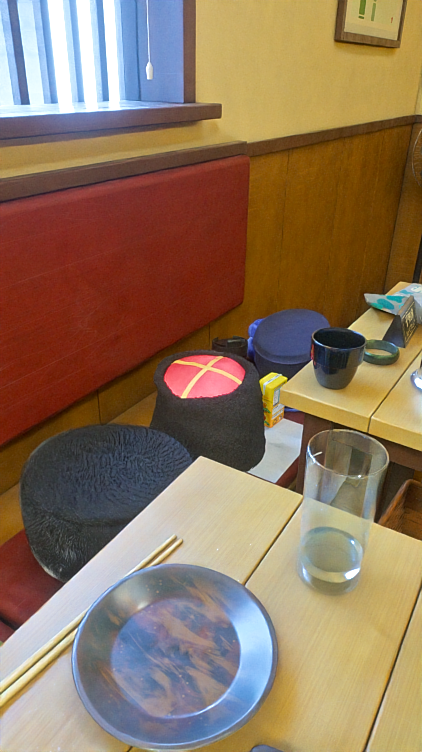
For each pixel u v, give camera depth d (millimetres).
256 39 1352
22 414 979
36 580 833
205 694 410
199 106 1142
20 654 446
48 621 473
